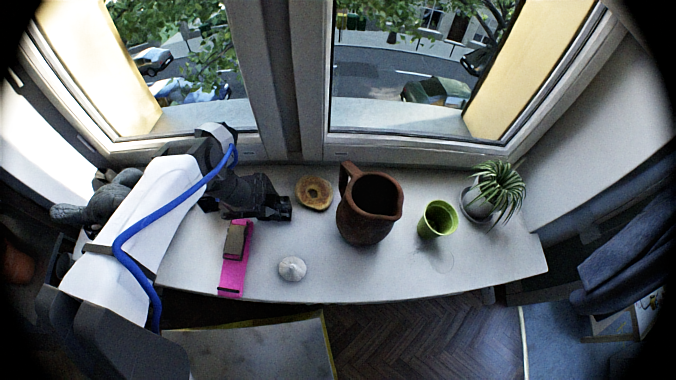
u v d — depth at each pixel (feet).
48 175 1.026
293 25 0.884
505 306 3.667
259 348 1.241
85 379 2.013
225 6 0.764
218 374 1.100
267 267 1.530
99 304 0.264
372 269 1.562
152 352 0.337
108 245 0.368
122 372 0.231
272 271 1.517
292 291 1.451
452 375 2.991
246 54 1.003
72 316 0.252
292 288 1.462
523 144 1.590
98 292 0.277
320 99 1.309
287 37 0.998
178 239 1.578
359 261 1.591
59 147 1.129
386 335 3.475
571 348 2.856
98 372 0.259
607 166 0.906
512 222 1.802
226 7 0.768
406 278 1.529
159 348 0.365
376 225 1.220
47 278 1.067
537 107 1.315
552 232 1.877
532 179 1.740
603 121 0.899
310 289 1.467
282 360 1.211
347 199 1.224
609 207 1.302
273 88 1.224
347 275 1.532
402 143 1.724
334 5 0.873
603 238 1.812
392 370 3.117
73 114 1.091
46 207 1.214
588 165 1.084
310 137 1.619
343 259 1.595
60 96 0.907
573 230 1.976
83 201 1.464
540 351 2.994
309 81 1.189
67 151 1.231
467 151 1.755
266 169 1.990
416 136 1.743
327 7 0.823
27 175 0.799
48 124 0.967
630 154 0.701
